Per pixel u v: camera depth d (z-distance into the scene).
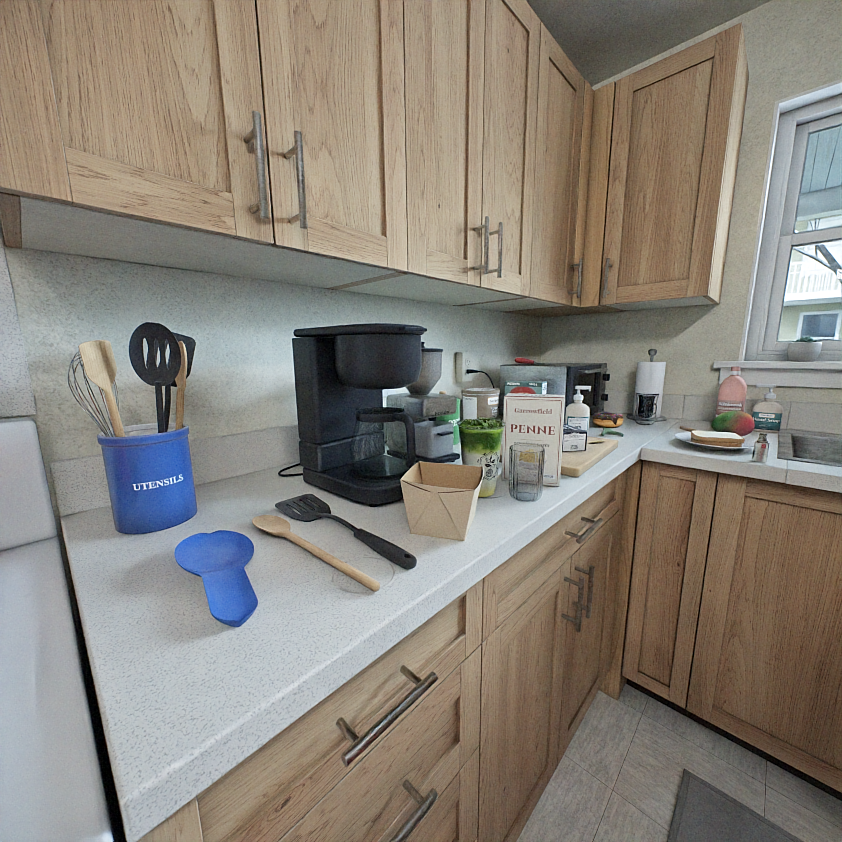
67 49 0.417
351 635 0.379
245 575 0.465
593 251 1.429
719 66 1.121
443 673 0.551
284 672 0.335
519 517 0.645
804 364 1.266
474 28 0.873
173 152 0.497
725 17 1.295
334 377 0.767
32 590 0.484
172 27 0.481
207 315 0.814
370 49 0.691
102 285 0.685
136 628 0.392
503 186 1.041
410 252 0.811
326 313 1.023
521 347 1.804
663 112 1.234
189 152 0.510
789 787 1.032
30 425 0.586
